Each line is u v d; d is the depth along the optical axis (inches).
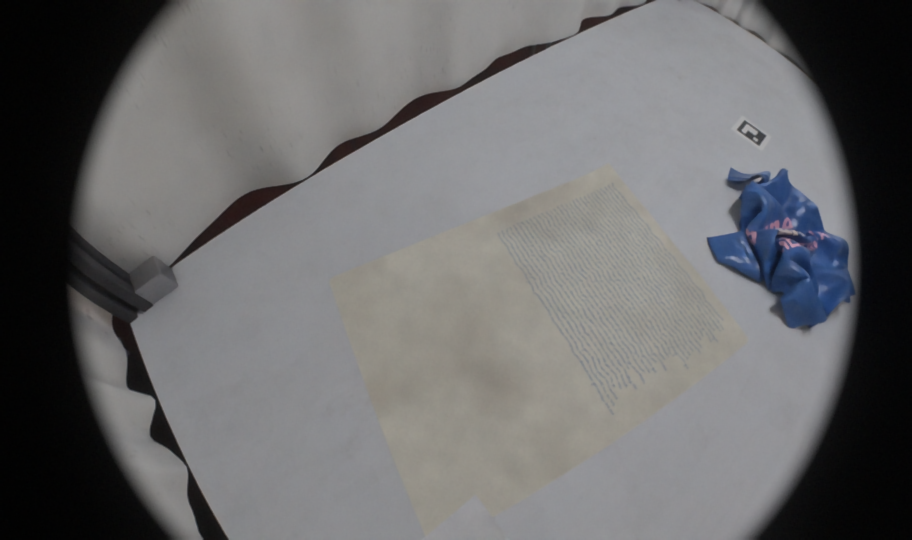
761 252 16.56
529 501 12.40
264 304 15.82
